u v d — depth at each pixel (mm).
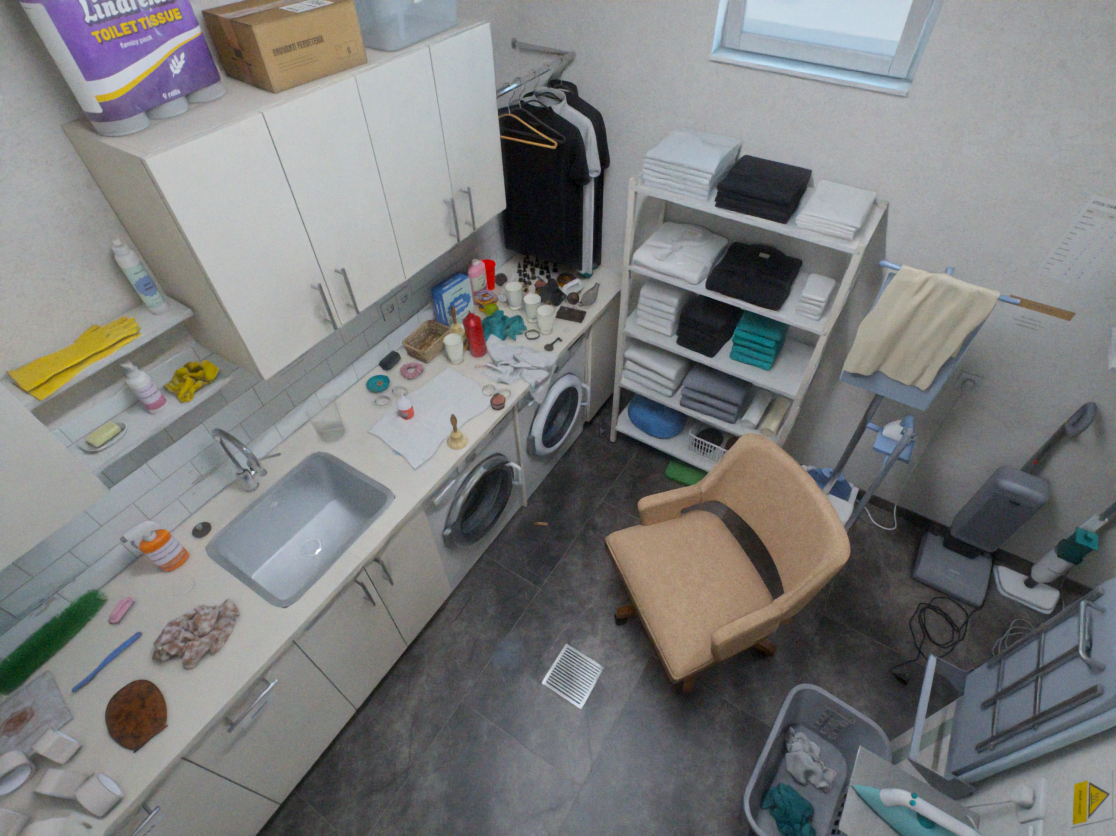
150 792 1556
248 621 1803
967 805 1491
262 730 1874
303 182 1569
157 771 1531
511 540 3009
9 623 1679
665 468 3322
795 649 2635
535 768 2319
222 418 2016
